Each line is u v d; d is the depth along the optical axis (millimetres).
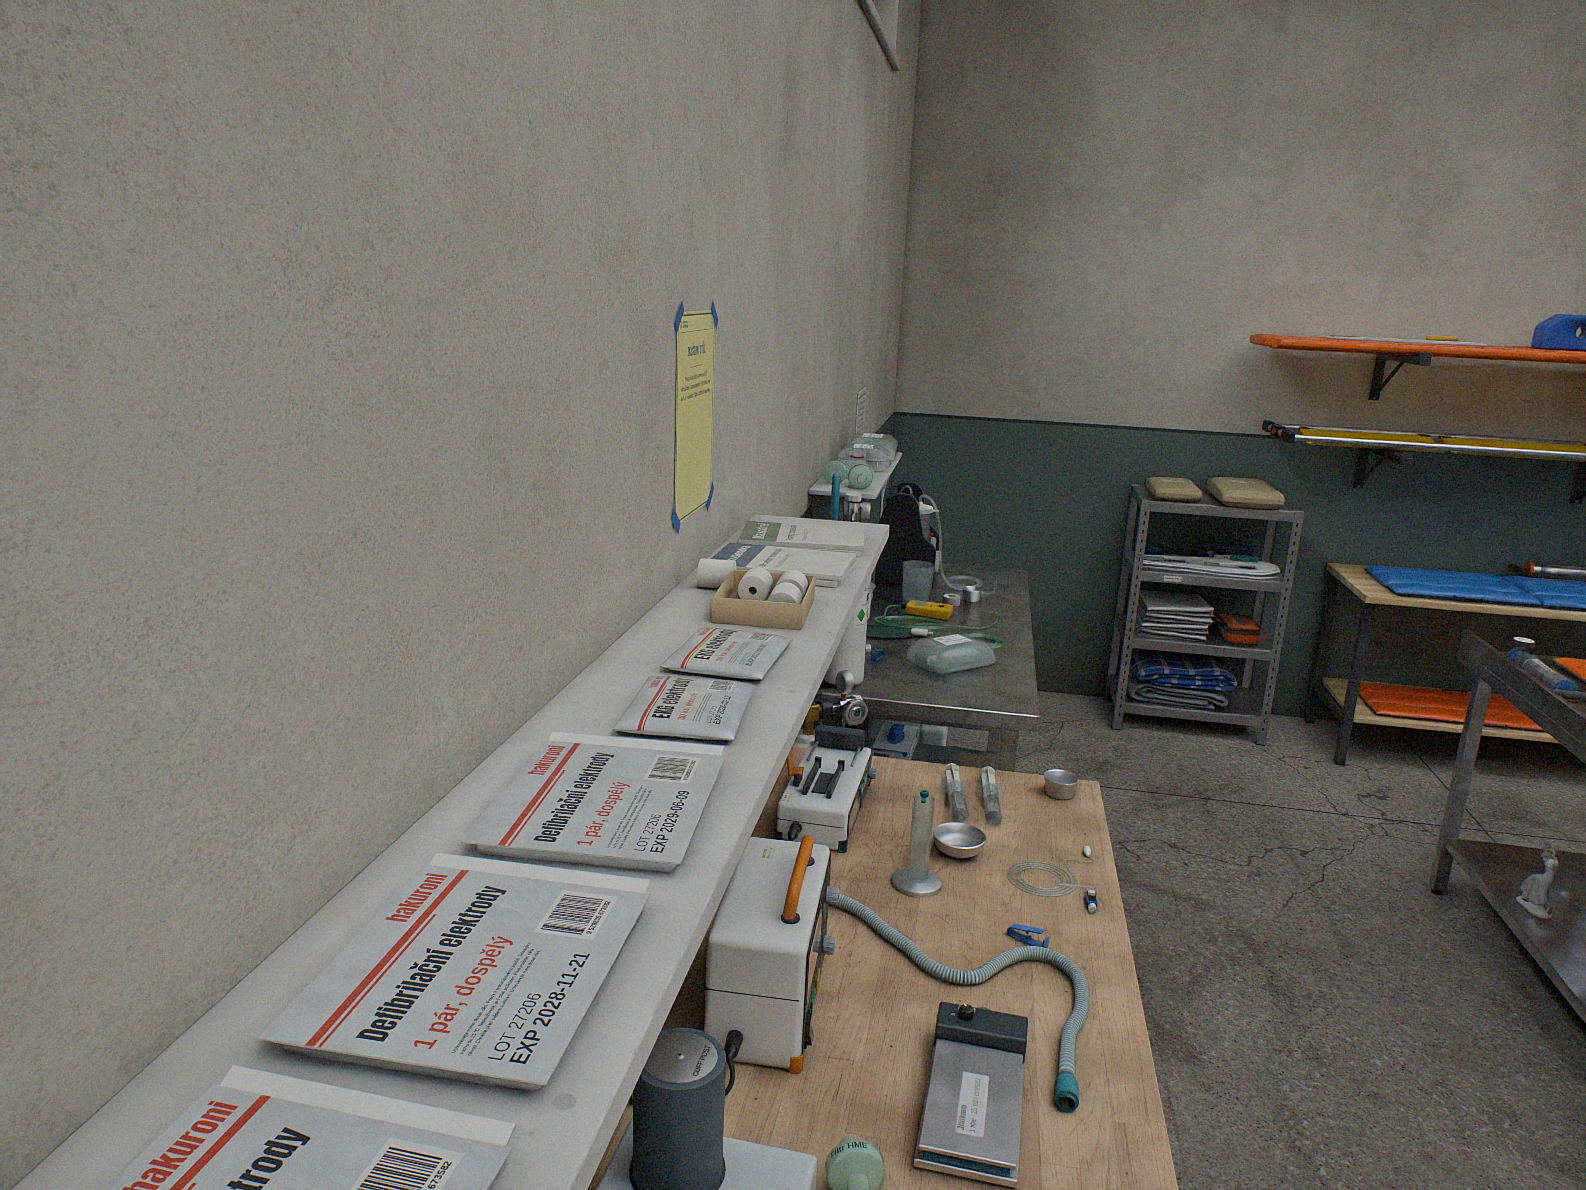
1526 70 4230
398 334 813
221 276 624
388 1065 622
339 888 801
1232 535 4861
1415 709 4485
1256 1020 2886
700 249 1596
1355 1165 2414
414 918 746
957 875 1803
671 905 800
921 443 5008
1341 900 3484
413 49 799
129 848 593
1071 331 4770
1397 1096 2630
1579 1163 2447
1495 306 4450
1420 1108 2594
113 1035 594
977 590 3493
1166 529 4906
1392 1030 2869
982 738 4619
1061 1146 1240
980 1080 1290
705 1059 1057
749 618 1448
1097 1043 1413
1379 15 4272
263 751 700
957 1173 1186
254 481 668
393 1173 536
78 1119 575
